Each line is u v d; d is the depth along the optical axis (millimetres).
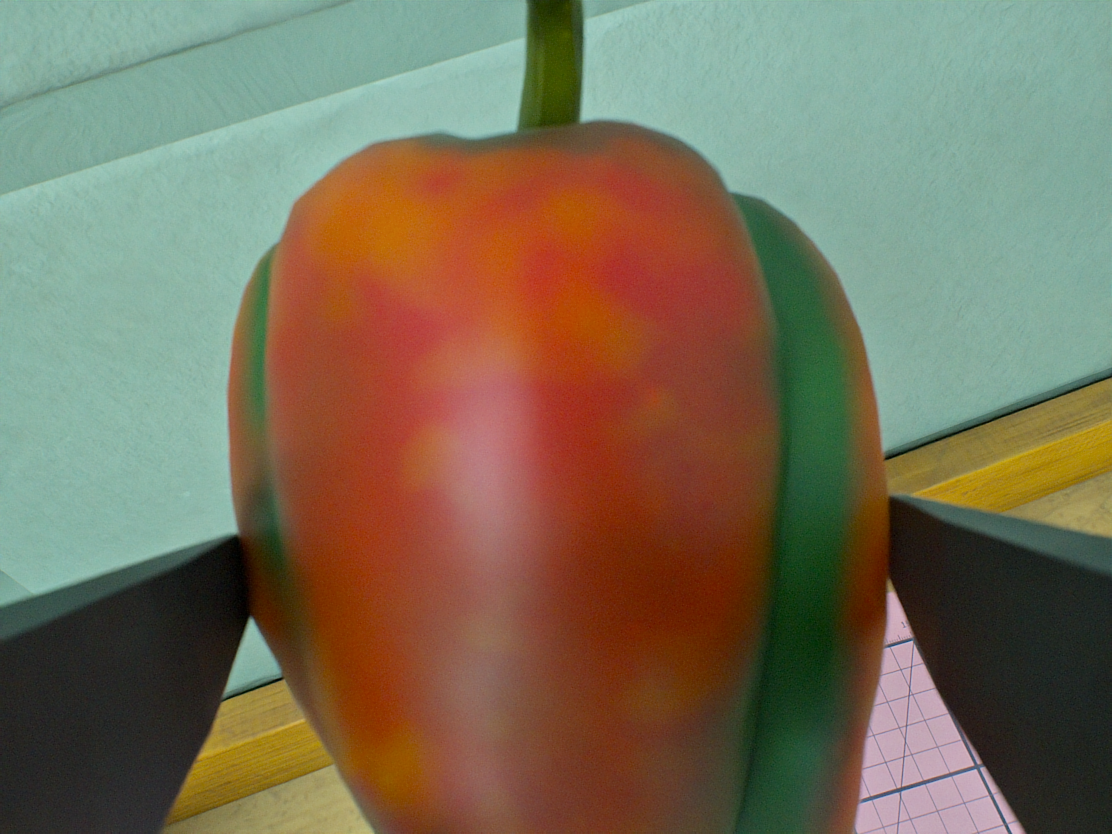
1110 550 71
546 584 73
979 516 87
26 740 67
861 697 93
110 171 164
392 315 76
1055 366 343
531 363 73
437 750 75
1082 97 234
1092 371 357
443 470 74
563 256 74
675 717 75
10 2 138
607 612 73
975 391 337
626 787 74
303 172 177
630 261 76
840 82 204
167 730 85
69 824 71
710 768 78
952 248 265
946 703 89
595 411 73
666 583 75
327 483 80
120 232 174
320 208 84
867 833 313
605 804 74
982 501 362
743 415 80
